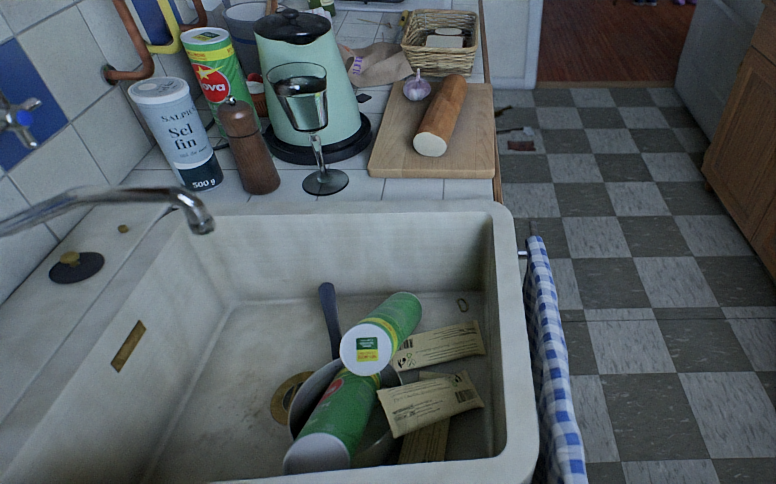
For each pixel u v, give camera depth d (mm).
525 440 493
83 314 592
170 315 687
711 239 2050
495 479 465
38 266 644
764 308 1781
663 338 1655
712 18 2670
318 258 795
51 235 668
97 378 565
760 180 1839
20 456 476
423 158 852
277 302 844
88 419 553
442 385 688
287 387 728
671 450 1377
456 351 766
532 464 477
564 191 2259
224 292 815
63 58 693
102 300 606
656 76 3281
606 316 1712
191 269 735
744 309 1772
